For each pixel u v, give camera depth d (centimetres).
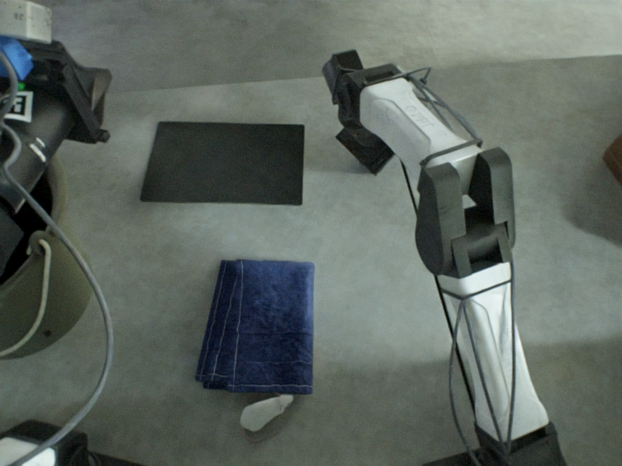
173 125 95.2
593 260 81.6
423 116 54.4
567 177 90.7
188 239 82.2
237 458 64.8
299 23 239.6
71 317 71.3
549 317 76.1
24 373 70.1
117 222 83.7
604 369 72.0
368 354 72.5
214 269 79.4
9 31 33.6
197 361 71.5
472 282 50.1
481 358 52.4
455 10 247.4
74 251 33.6
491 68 106.2
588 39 237.3
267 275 77.1
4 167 35.3
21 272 52.5
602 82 104.5
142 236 82.4
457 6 249.2
